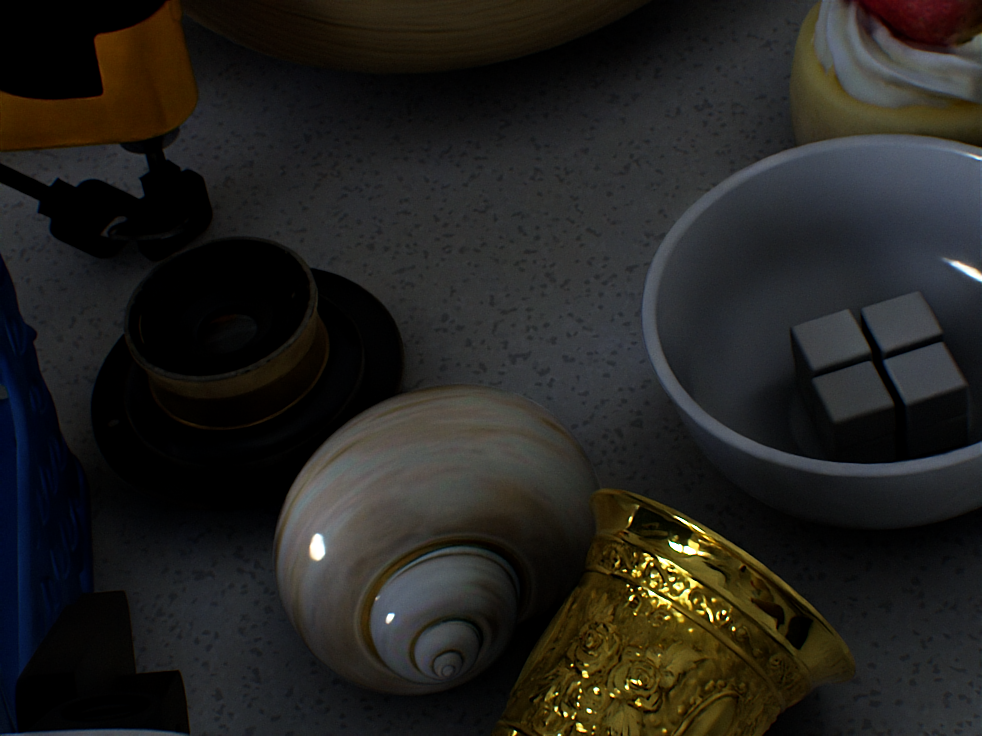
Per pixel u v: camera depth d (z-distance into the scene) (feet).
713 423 1.794
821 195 1.992
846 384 1.893
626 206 2.199
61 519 1.954
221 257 2.044
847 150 1.969
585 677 1.670
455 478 1.776
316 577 1.781
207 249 2.046
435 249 2.204
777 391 1.985
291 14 2.149
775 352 2.001
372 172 2.286
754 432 1.945
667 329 1.902
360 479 1.772
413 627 1.766
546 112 2.302
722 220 1.964
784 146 2.217
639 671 1.655
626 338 2.092
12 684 1.927
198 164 2.335
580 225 2.193
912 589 1.869
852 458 1.908
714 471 1.979
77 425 2.132
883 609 1.861
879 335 1.921
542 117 2.298
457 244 2.203
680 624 1.668
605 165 2.240
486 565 1.793
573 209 2.208
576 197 2.218
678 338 1.926
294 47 2.216
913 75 2.030
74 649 0.876
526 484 1.803
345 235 2.235
